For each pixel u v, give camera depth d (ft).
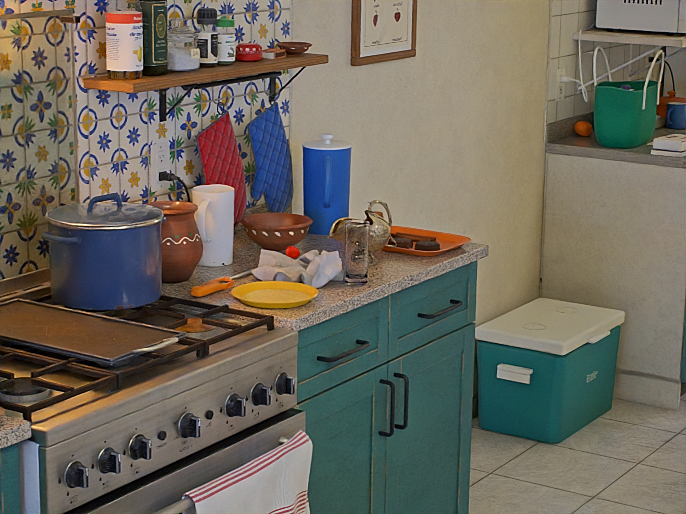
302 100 14.318
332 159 13.380
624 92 18.168
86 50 11.792
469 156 17.185
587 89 19.530
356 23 14.786
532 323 17.667
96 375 9.620
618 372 18.798
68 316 10.666
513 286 18.566
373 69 15.271
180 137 12.882
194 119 13.004
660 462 16.825
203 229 12.131
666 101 20.278
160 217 11.035
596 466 16.679
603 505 15.636
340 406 11.808
